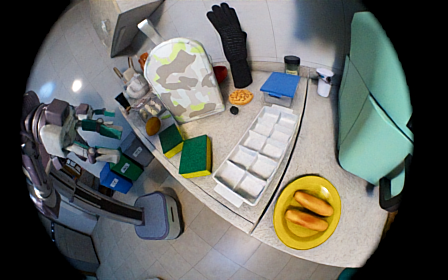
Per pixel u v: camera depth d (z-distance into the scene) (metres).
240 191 0.217
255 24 0.350
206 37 0.534
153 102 0.625
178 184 1.191
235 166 0.231
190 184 0.264
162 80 0.284
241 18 0.355
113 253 0.636
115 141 1.288
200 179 0.265
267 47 0.411
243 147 0.254
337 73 0.273
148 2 0.310
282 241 0.120
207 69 0.286
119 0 0.187
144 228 0.689
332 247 0.072
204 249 0.693
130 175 1.303
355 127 0.111
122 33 0.484
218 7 0.233
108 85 1.007
